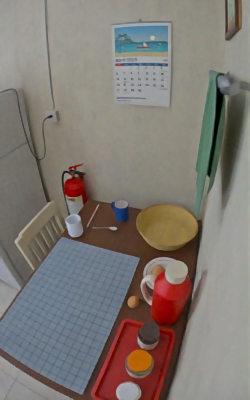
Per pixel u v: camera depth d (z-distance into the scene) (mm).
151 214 1118
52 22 876
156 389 477
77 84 1074
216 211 640
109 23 824
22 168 1320
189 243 1009
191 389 278
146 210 1097
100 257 945
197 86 896
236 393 127
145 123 1095
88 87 1068
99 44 906
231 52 546
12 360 537
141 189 1347
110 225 1130
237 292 249
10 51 1039
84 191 1383
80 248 989
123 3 742
